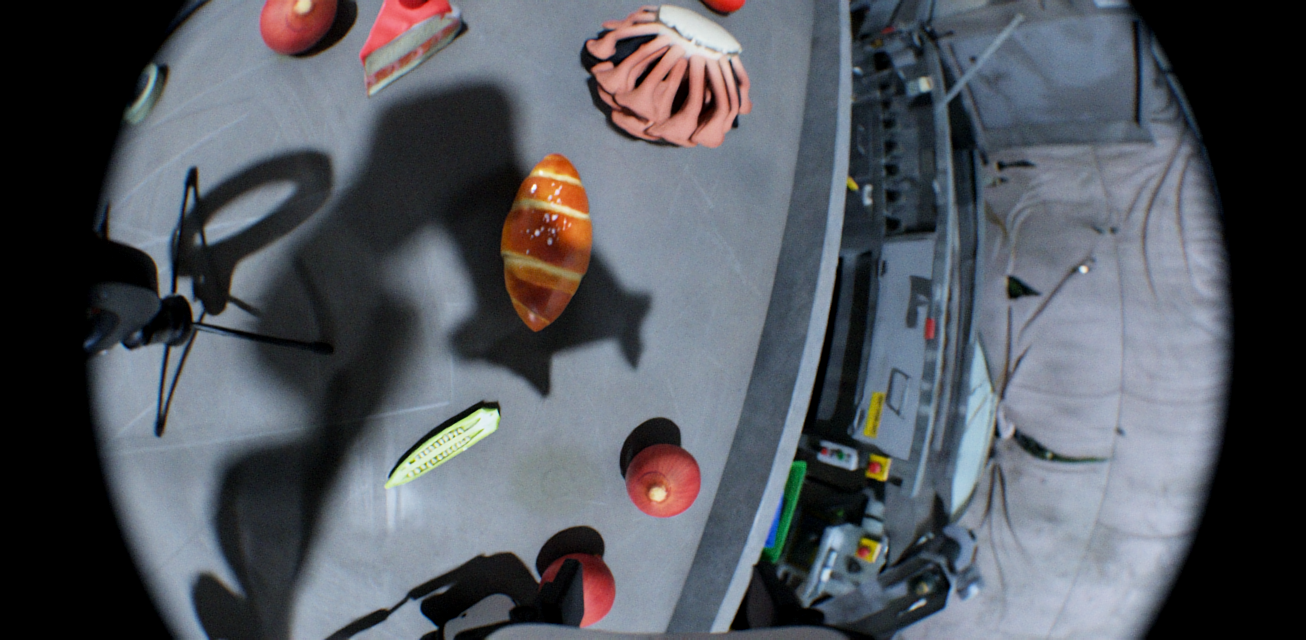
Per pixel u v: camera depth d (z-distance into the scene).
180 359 0.117
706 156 0.392
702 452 0.408
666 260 0.368
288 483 0.178
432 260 0.249
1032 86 0.966
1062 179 1.373
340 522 0.202
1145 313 0.836
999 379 1.667
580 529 0.327
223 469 0.139
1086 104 0.777
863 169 1.312
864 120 1.336
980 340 1.909
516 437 0.292
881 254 1.190
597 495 0.336
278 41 0.112
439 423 0.256
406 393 0.241
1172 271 0.633
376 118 0.208
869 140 1.303
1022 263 1.650
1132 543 0.565
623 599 0.357
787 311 0.429
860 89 1.375
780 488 0.385
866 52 1.339
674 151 0.368
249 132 0.140
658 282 0.364
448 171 0.249
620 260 0.340
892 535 0.935
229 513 0.136
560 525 0.315
